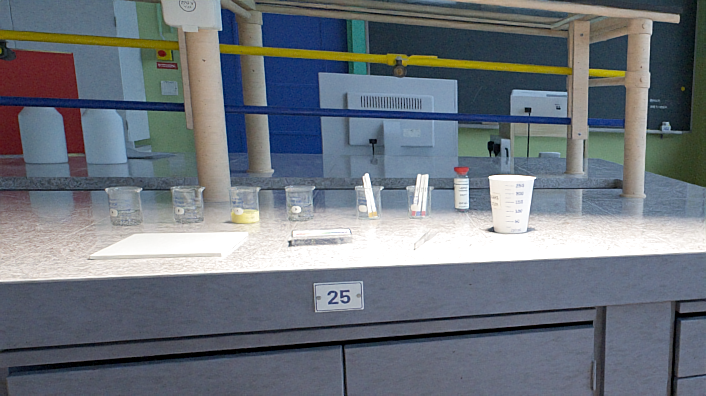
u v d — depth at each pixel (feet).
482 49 14.953
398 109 9.103
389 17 6.354
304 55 5.330
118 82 11.747
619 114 16.456
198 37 4.233
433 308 3.093
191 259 2.913
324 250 3.192
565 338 3.461
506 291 3.207
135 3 12.538
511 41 15.150
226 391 2.913
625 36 16.112
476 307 3.168
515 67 5.955
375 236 3.564
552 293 3.297
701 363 3.807
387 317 3.024
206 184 4.417
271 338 2.937
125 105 4.963
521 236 3.739
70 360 2.676
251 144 6.083
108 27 11.541
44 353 2.639
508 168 7.565
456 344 3.252
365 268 2.946
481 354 3.310
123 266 2.751
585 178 6.906
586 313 3.476
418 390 3.228
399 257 3.120
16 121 6.555
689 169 17.554
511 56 15.217
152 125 13.030
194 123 4.348
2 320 2.502
